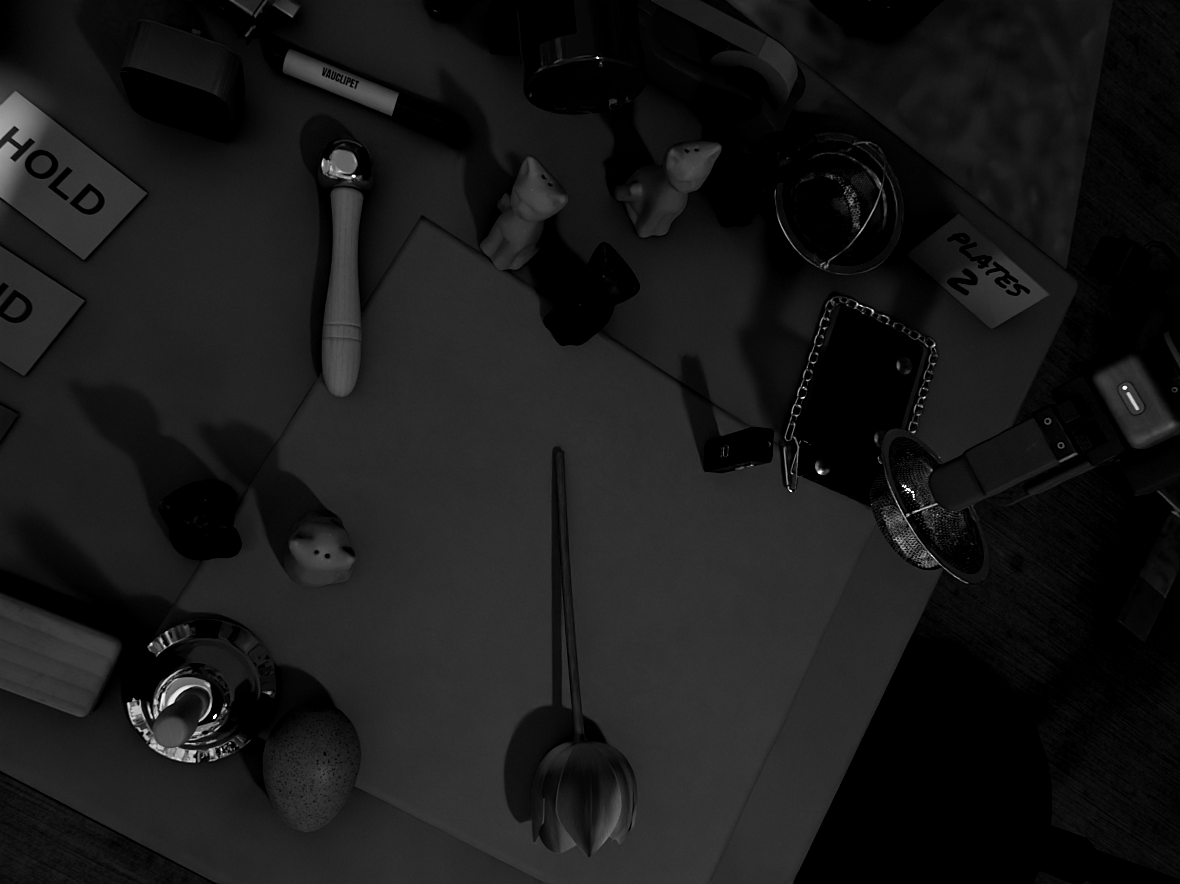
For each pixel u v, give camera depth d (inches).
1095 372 21.75
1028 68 38.71
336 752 23.90
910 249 32.67
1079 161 38.96
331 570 22.71
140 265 25.87
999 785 61.96
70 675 23.24
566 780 25.39
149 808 24.63
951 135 37.34
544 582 28.03
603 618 28.40
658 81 30.35
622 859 27.85
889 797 59.51
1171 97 75.34
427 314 27.87
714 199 30.52
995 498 26.46
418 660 26.81
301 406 26.63
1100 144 72.91
